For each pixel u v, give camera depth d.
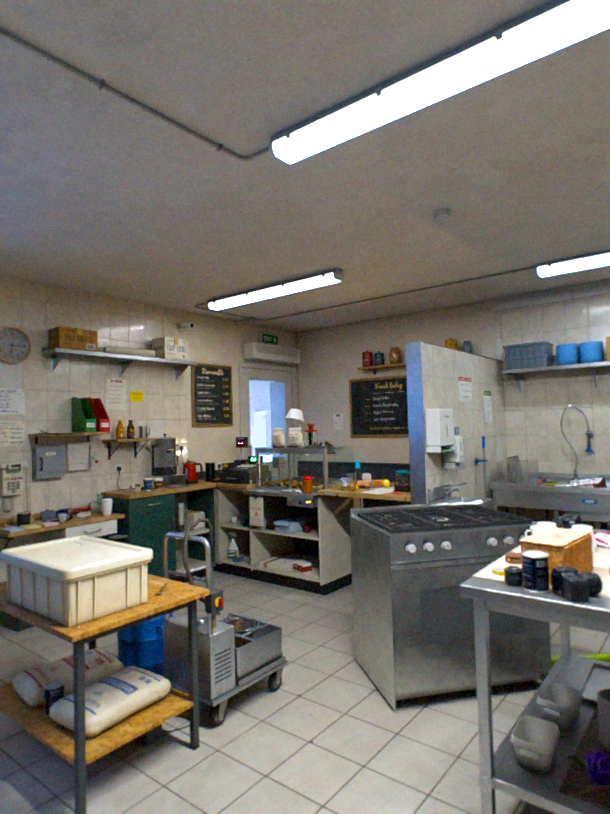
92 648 2.999
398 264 4.246
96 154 2.437
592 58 1.875
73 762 2.031
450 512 3.280
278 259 4.039
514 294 5.360
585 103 2.141
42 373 4.492
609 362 4.611
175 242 3.613
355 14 1.645
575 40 1.663
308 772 2.262
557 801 1.718
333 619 4.033
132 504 4.614
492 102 2.118
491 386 5.175
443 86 1.874
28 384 4.397
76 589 2.075
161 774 2.273
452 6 1.624
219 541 5.376
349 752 2.392
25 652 3.573
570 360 4.859
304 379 7.105
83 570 2.077
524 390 5.340
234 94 2.025
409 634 2.722
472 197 3.012
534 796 1.753
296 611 4.229
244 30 1.700
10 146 2.351
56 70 1.865
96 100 2.040
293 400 7.081
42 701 2.427
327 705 2.798
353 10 1.629
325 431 6.878
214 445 5.967
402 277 4.627
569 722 2.104
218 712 2.633
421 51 1.817
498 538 2.892
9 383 4.280
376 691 2.932
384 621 2.812
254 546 5.125
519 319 5.377
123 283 4.588
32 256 3.824
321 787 2.166
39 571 2.150
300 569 4.800
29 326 4.424
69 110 2.099
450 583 2.782
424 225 3.421
